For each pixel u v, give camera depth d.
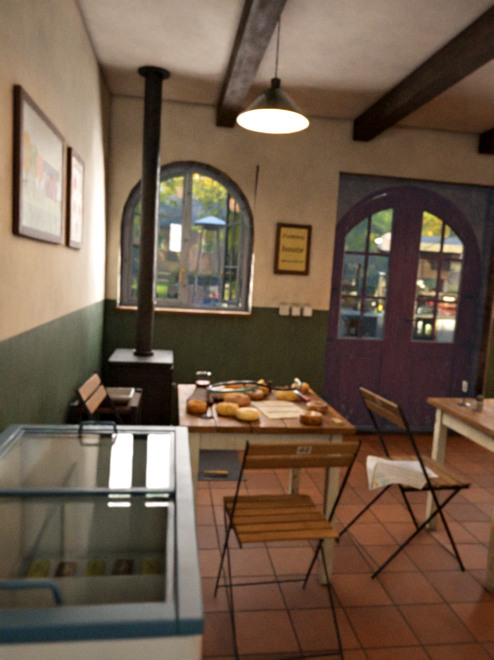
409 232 4.692
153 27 2.814
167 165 4.185
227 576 2.326
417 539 2.767
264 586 2.267
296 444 1.697
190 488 1.275
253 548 2.577
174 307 4.474
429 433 4.764
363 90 3.558
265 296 4.304
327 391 4.760
